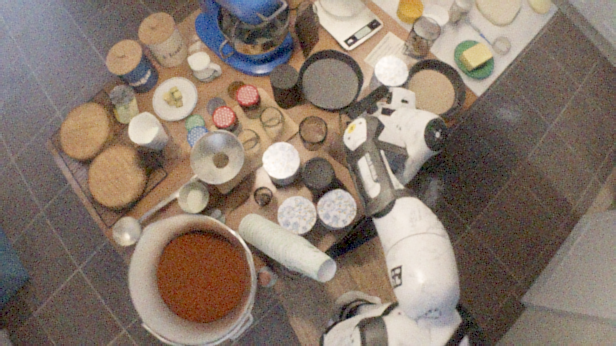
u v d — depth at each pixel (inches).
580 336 51.81
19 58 86.99
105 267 75.54
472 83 45.83
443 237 22.02
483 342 19.96
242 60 44.73
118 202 40.38
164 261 37.57
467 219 78.17
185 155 43.61
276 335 73.02
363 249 47.89
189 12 89.03
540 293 70.02
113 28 88.32
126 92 41.14
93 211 42.08
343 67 45.93
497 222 78.01
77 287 74.45
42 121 82.85
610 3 74.31
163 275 37.25
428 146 28.26
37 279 74.56
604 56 87.99
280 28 44.03
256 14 34.51
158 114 44.07
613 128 83.21
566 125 83.13
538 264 75.93
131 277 33.57
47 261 75.53
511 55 46.87
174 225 35.99
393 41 46.96
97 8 89.88
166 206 42.29
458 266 76.02
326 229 41.87
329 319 45.97
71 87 84.75
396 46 46.81
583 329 52.48
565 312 58.95
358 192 25.85
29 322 72.30
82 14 89.57
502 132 82.51
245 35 44.73
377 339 19.64
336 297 46.57
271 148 39.65
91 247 76.42
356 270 47.31
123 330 72.70
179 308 36.55
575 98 84.81
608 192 79.35
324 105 44.82
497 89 84.88
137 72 40.69
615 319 45.36
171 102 43.21
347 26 46.63
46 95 84.38
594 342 47.81
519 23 48.09
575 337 52.72
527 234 77.40
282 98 41.64
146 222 41.87
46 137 81.92
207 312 36.51
